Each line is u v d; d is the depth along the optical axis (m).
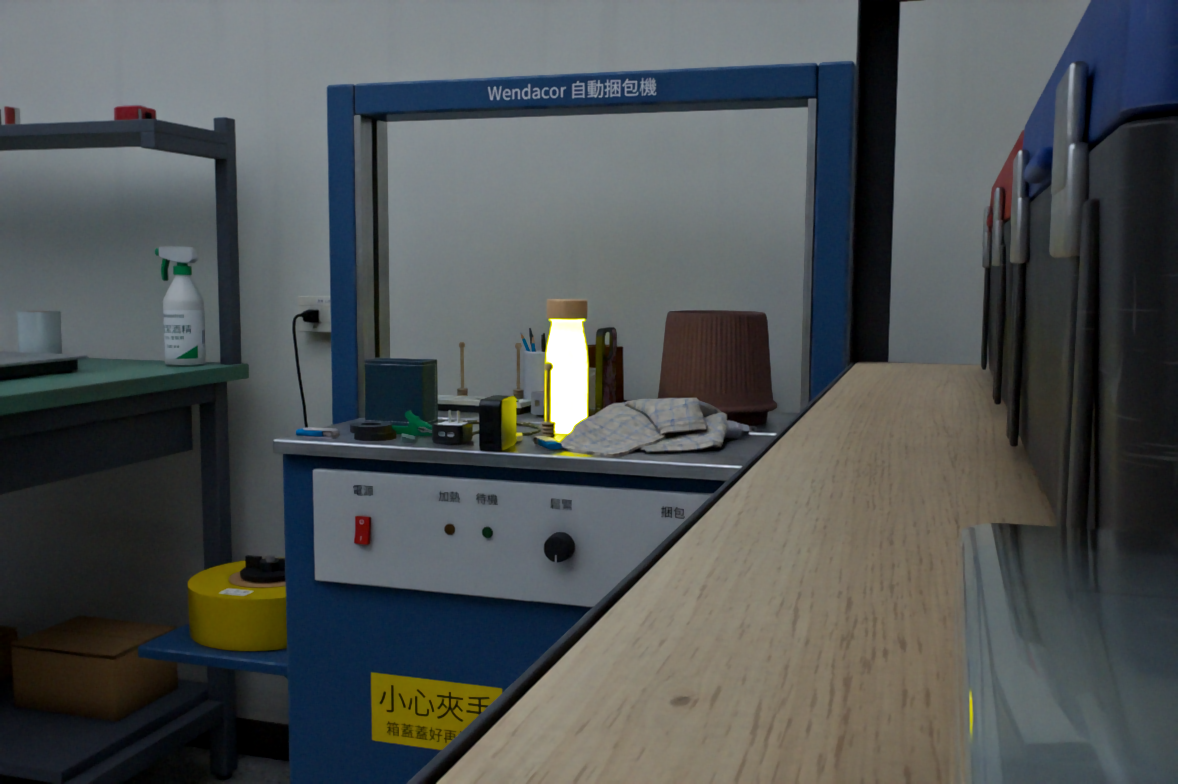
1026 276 0.533
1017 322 0.544
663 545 0.373
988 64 1.863
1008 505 0.441
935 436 0.625
